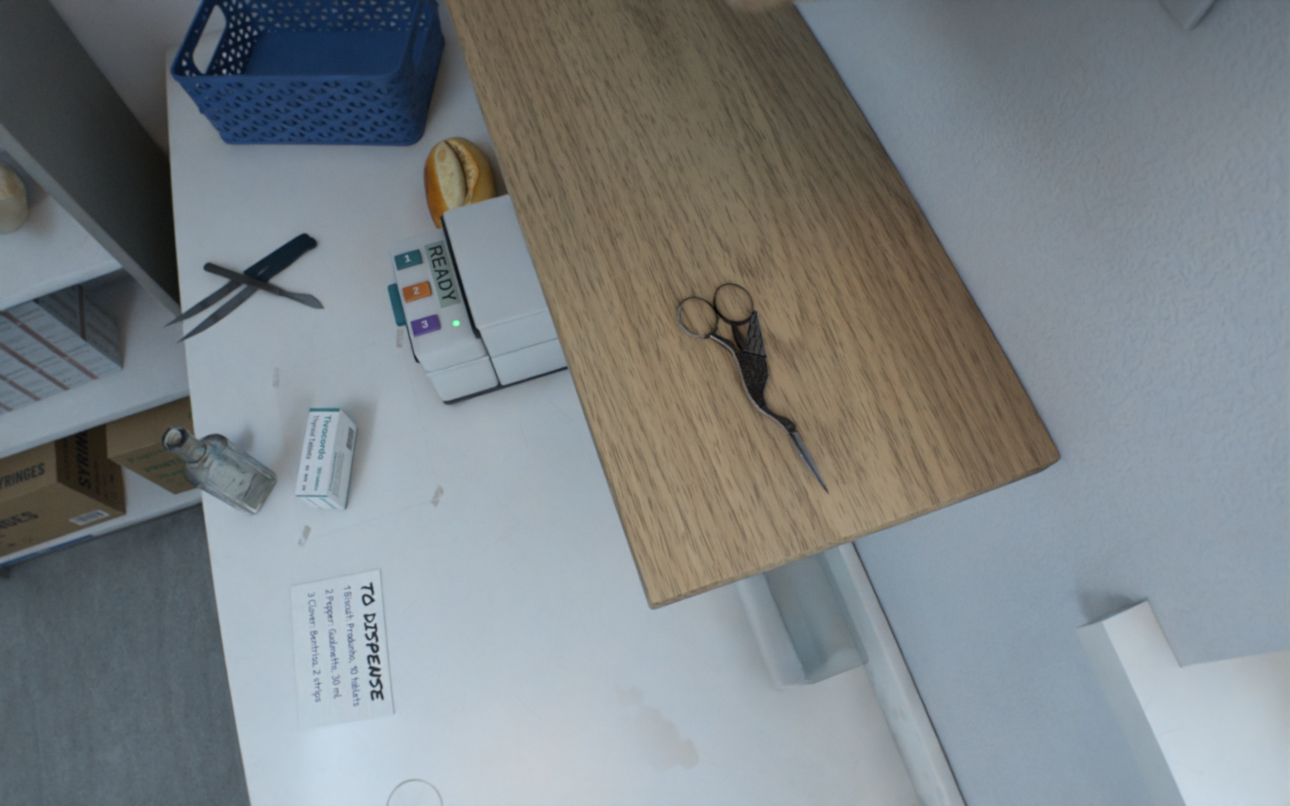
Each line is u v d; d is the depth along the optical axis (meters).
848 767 0.632
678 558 0.319
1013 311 0.343
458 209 0.686
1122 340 0.281
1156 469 0.283
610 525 0.712
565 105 0.413
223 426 0.751
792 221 0.383
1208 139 0.217
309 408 0.758
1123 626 0.303
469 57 0.428
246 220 0.847
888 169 0.396
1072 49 0.258
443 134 0.891
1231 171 0.213
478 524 0.713
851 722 0.645
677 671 0.663
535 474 0.731
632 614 0.681
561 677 0.661
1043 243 0.309
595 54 0.428
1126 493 0.303
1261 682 0.292
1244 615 0.255
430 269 0.685
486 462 0.736
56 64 0.822
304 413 0.756
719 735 0.642
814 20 0.433
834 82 0.419
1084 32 0.250
